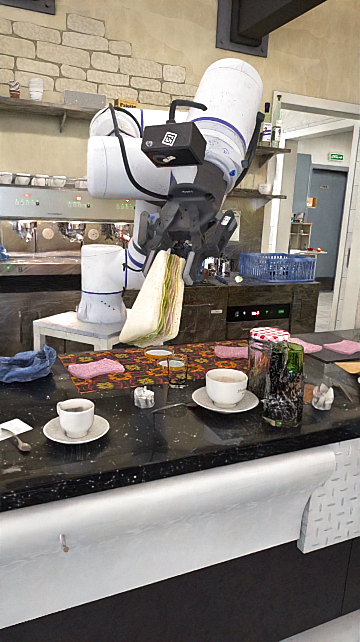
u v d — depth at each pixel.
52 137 2.700
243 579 0.986
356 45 3.367
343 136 7.623
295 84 3.245
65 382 1.070
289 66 3.195
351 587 1.146
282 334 0.990
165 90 2.889
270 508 0.932
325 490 0.984
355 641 1.105
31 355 1.149
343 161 7.741
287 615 1.073
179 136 0.532
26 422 0.866
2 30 2.472
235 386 0.922
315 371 1.217
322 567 1.082
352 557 1.119
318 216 8.007
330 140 7.540
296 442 0.864
